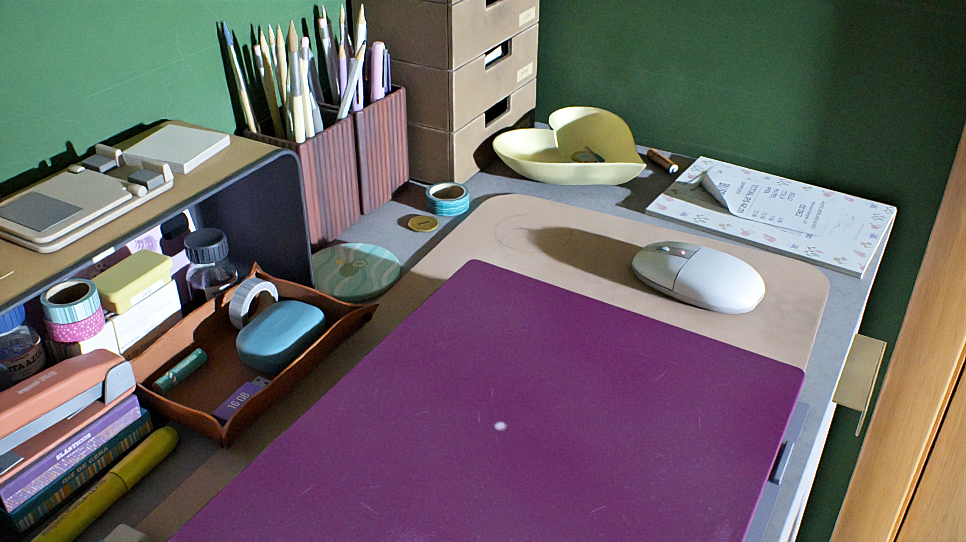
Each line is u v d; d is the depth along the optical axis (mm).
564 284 689
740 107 844
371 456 482
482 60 799
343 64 740
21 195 509
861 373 641
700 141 882
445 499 459
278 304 615
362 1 770
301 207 620
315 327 599
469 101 799
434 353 559
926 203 797
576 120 914
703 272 659
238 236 671
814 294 679
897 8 732
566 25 896
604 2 863
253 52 697
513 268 708
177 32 624
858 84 778
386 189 796
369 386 530
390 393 526
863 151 804
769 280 696
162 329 601
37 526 481
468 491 464
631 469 482
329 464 476
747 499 467
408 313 655
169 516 487
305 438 492
